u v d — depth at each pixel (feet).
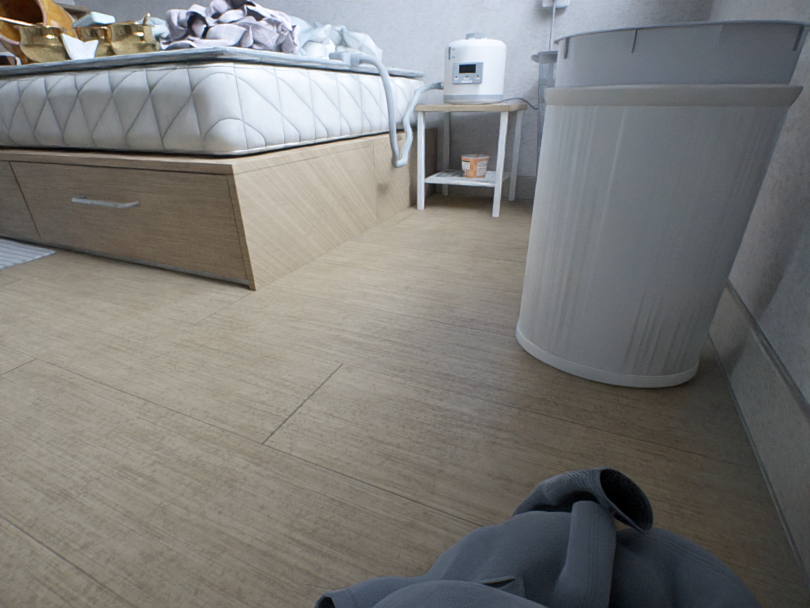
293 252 3.314
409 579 1.036
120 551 1.265
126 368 2.148
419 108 4.596
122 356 2.250
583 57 1.590
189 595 1.150
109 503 1.419
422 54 5.408
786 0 2.216
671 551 1.092
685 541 1.108
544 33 4.781
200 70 2.580
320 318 2.620
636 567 1.000
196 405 1.880
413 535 1.307
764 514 1.350
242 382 2.031
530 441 1.661
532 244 2.072
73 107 3.128
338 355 2.238
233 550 1.267
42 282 3.207
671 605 0.987
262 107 2.828
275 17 3.091
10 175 3.696
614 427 1.724
